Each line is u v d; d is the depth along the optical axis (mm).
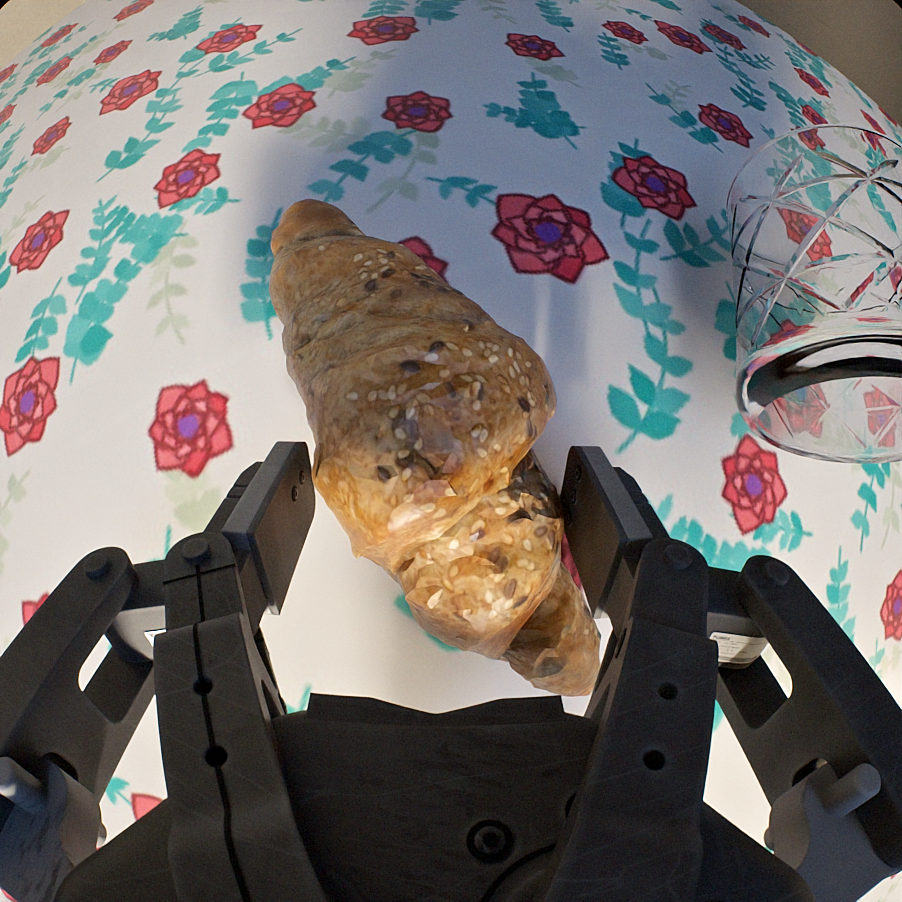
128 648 63
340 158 154
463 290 145
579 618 101
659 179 164
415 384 88
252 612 74
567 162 161
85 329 133
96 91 162
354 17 180
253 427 131
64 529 119
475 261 148
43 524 119
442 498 87
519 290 146
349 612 123
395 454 88
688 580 64
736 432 143
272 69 166
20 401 126
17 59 177
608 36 191
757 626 60
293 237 116
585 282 149
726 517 137
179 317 137
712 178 169
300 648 120
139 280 138
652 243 156
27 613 112
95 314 135
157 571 68
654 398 143
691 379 145
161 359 133
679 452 140
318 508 128
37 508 120
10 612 111
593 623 106
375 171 153
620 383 143
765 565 64
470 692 121
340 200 149
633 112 174
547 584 97
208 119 157
